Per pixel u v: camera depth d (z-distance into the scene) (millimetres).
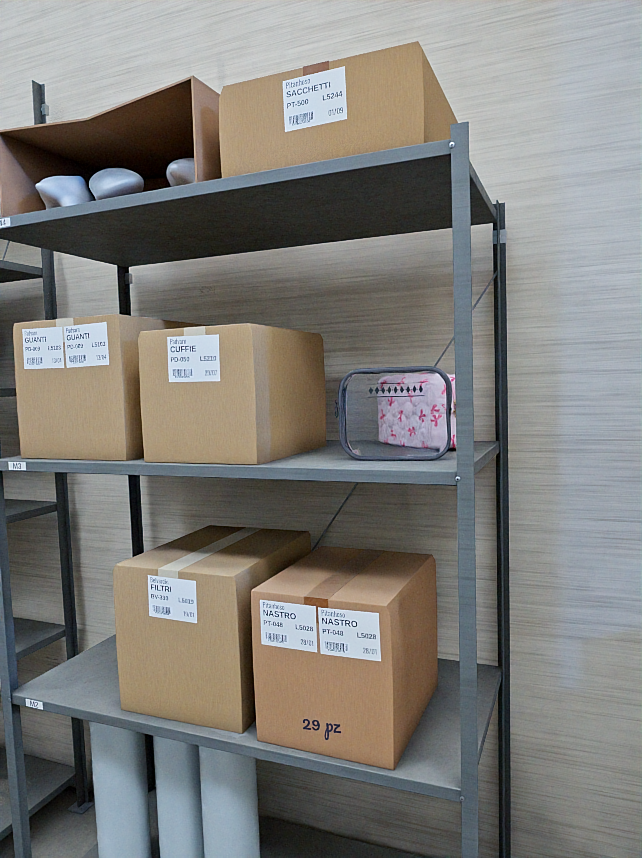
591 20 1374
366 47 1565
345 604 1125
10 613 1455
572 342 1442
